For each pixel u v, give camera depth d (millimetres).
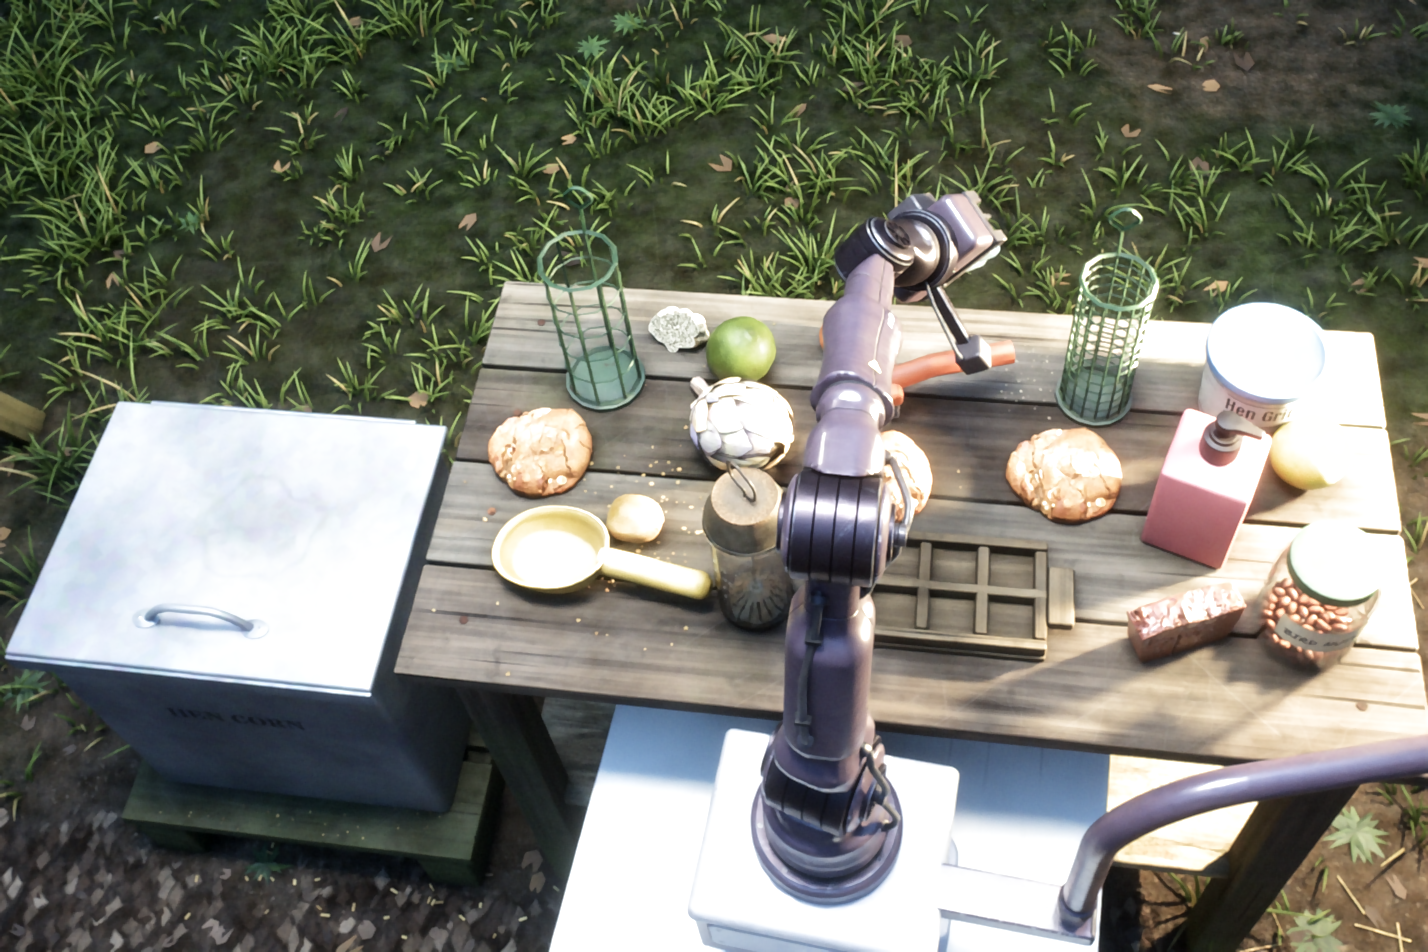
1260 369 1406
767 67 2914
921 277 1231
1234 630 1358
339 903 2010
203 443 1807
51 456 2443
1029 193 2662
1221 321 1441
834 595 988
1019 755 1498
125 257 2750
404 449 1777
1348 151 2660
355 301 2643
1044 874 1427
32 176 2902
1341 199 2595
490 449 1526
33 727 2201
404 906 2001
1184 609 1305
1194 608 1308
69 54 3022
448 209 2757
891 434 1486
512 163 2787
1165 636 1310
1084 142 2724
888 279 1161
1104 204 2632
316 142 2890
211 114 2937
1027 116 2775
